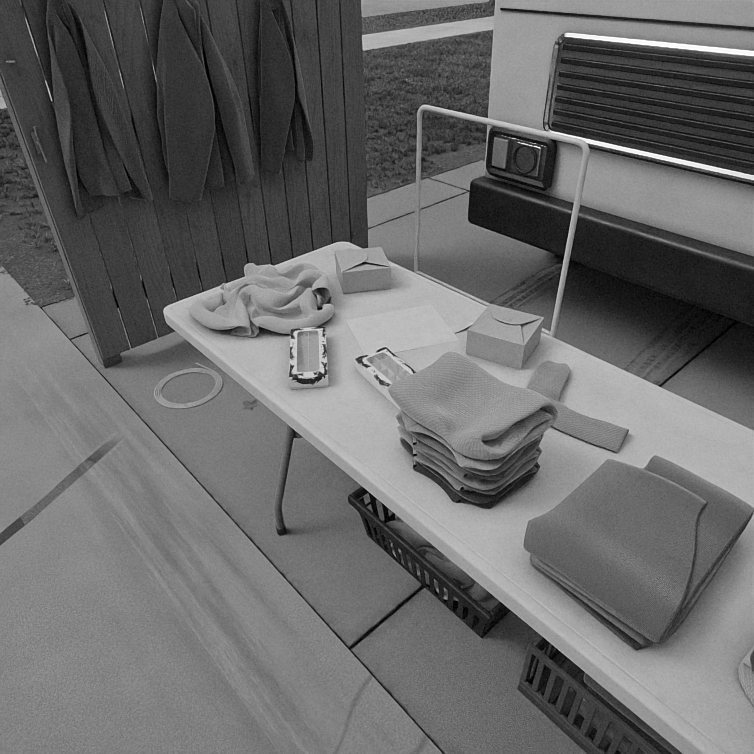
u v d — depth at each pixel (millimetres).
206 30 2396
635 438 1377
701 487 1119
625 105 2401
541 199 2823
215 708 1628
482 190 3034
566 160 2705
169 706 1635
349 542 2062
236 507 2198
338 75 3058
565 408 1453
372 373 1535
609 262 2667
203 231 2931
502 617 1822
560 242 2815
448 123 6317
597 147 2522
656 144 2342
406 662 1720
